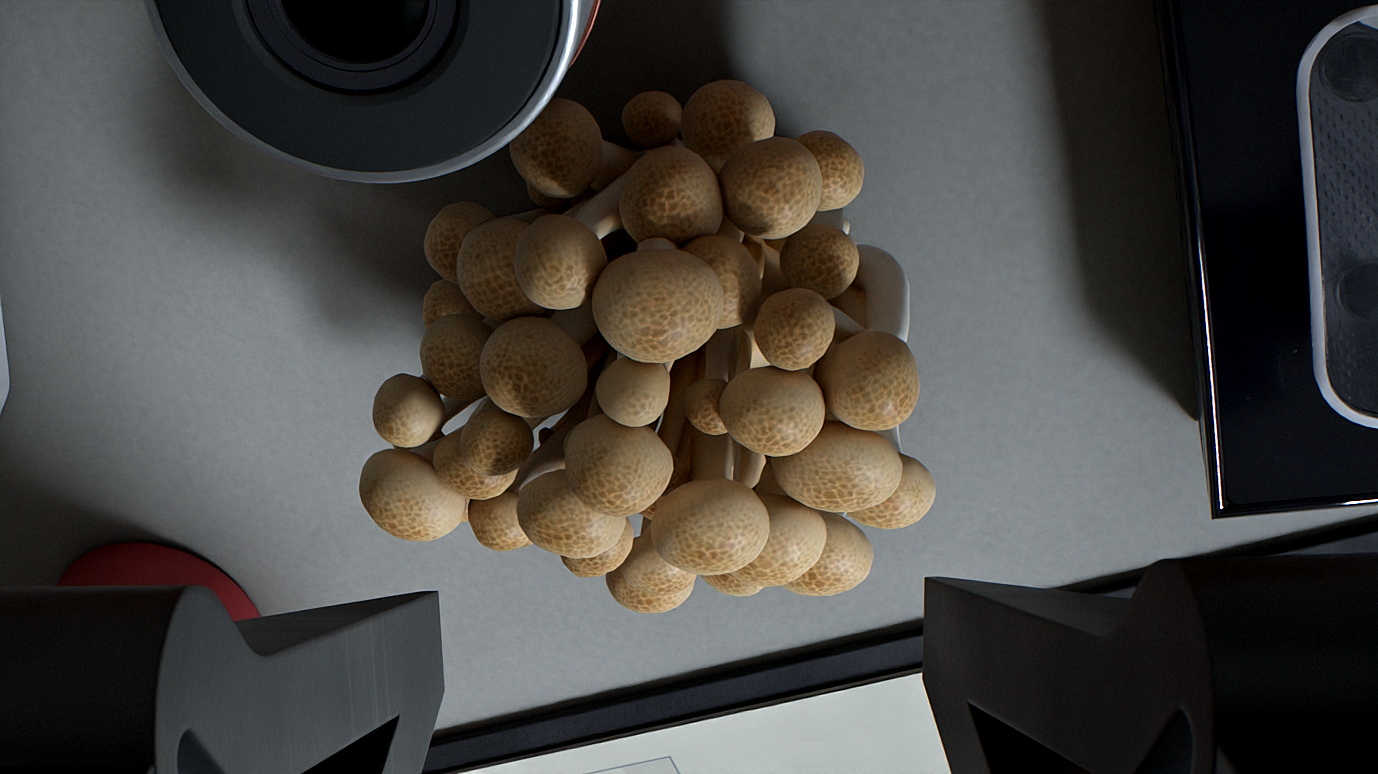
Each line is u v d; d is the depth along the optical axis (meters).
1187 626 0.113
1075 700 0.136
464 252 0.324
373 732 0.177
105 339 0.418
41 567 0.470
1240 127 0.292
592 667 0.450
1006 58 0.326
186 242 0.395
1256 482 0.336
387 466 0.356
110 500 0.449
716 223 0.307
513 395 0.324
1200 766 0.111
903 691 0.425
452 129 0.268
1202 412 0.334
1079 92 0.326
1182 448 0.370
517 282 0.320
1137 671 0.122
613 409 0.307
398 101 0.266
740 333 0.345
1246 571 0.112
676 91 0.347
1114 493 0.382
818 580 0.355
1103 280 0.350
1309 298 0.309
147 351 0.417
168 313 0.409
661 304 0.291
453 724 0.473
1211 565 0.113
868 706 0.431
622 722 0.455
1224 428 0.330
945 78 0.331
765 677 0.435
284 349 0.408
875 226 0.355
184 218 0.391
